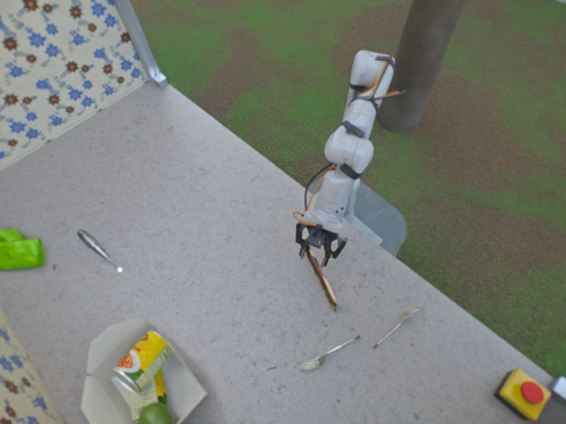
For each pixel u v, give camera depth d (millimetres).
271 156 2157
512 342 1545
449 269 1726
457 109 2261
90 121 1382
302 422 826
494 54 2505
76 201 1189
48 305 1009
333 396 849
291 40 2735
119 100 1435
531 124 2160
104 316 982
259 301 977
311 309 957
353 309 950
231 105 2407
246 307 970
